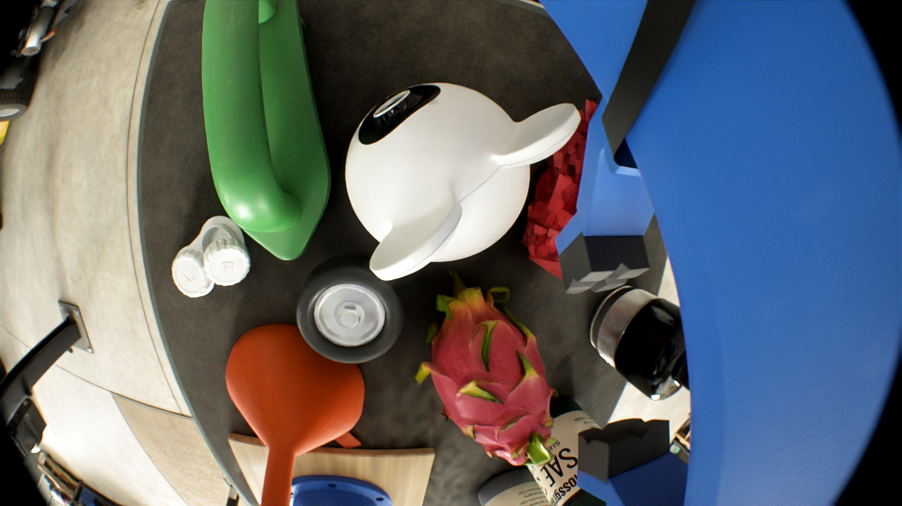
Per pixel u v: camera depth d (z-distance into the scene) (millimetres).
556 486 191
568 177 170
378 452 238
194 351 182
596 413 313
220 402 197
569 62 199
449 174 95
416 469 249
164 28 116
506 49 187
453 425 257
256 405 155
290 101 134
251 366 168
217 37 78
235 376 169
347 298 165
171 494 1034
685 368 168
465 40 179
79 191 604
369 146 110
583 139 171
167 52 125
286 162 142
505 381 162
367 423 234
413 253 80
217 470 1062
